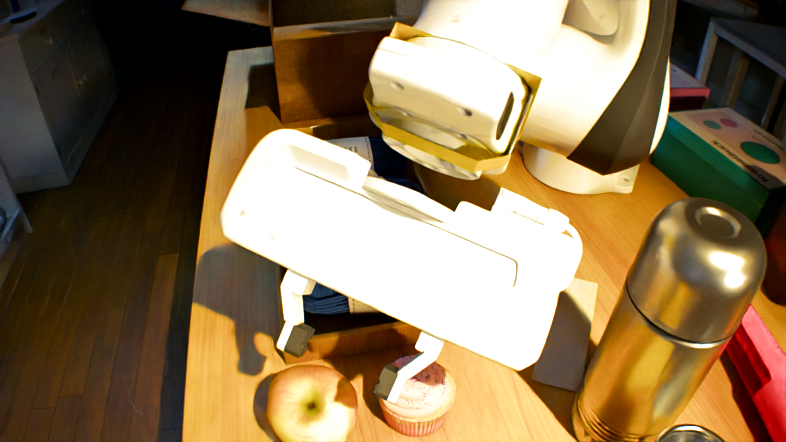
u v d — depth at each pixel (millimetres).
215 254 568
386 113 279
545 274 265
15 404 1227
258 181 289
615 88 312
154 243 1801
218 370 441
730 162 560
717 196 595
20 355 1367
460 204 276
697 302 250
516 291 267
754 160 564
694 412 389
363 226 281
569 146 349
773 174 538
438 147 262
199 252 571
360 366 446
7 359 1351
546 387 422
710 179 603
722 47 2521
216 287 526
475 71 212
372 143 611
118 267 1696
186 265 1705
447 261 276
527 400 413
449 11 269
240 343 467
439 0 277
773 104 1950
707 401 397
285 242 285
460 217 274
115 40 3228
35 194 2087
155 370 1353
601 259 551
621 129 315
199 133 2483
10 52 1720
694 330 260
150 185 2114
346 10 1069
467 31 260
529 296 265
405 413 366
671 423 327
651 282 272
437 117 242
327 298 445
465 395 420
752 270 237
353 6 1067
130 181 2145
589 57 321
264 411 409
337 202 287
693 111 673
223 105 889
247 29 1775
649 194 652
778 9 1734
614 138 320
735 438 364
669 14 283
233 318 492
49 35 1991
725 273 237
